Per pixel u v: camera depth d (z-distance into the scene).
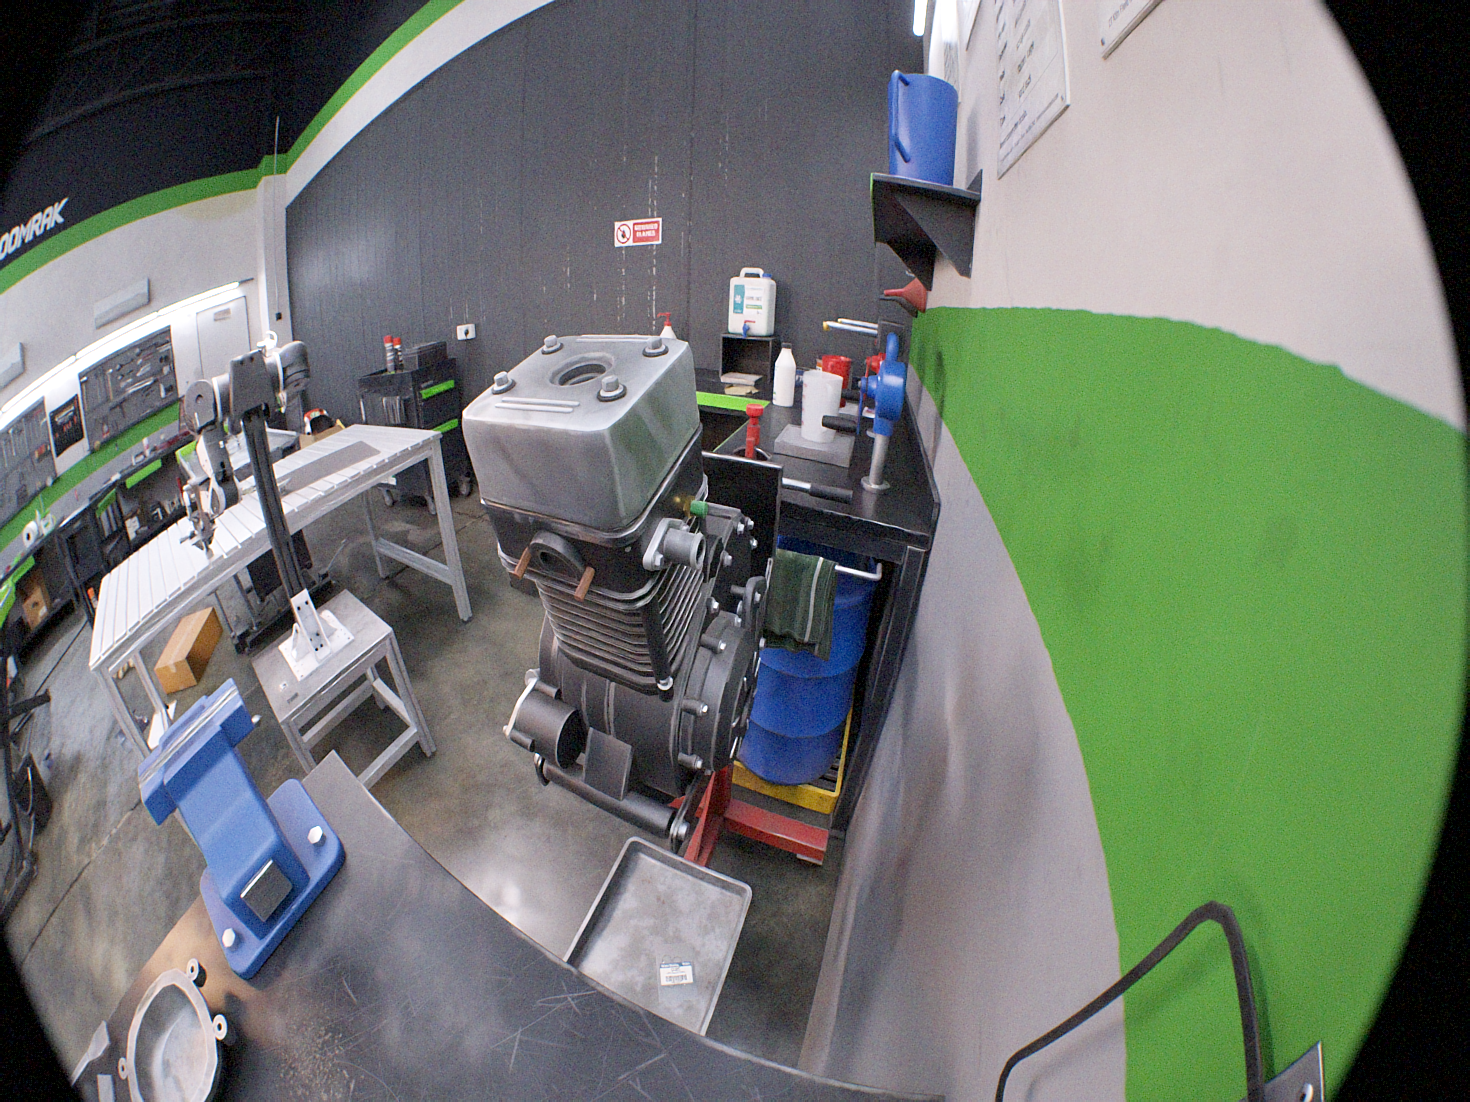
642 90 1.815
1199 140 0.072
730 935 0.859
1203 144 0.070
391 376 2.472
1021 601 0.342
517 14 1.749
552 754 0.452
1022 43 0.260
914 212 0.655
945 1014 0.243
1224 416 0.097
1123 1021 0.078
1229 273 0.079
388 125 2.363
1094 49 0.137
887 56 1.361
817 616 0.919
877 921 0.562
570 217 2.250
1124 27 0.090
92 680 0.863
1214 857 0.069
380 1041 0.169
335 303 3.380
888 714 1.007
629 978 0.767
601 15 1.658
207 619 1.474
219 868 0.161
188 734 0.188
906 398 1.700
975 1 0.393
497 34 1.836
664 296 2.256
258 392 0.710
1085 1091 0.075
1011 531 0.394
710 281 2.139
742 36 1.540
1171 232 0.117
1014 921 0.207
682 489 0.373
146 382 2.125
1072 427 0.267
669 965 0.786
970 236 0.630
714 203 1.967
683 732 0.442
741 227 1.973
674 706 0.433
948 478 0.760
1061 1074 0.096
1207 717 0.095
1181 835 0.092
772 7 1.421
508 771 1.359
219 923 0.158
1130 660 0.163
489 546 2.571
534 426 0.276
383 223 2.759
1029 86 0.273
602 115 1.937
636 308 2.339
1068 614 0.248
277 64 2.222
